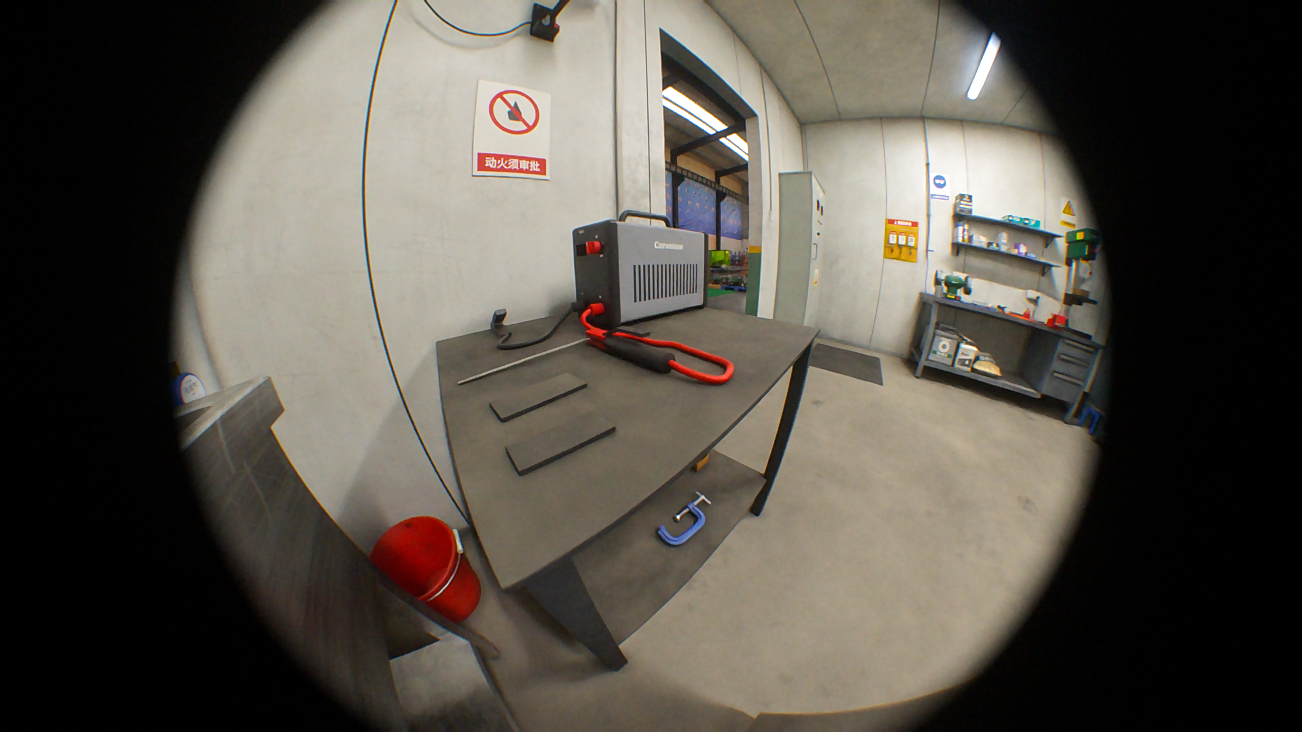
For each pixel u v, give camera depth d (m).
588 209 0.804
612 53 0.636
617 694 0.297
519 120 0.547
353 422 0.429
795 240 2.010
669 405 0.288
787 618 0.443
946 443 0.903
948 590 0.286
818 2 0.568
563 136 0.658
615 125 0.762
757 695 0.259
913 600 0.330
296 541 0.077
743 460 1.134
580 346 0.494
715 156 15.996
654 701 0.279
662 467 0.197
